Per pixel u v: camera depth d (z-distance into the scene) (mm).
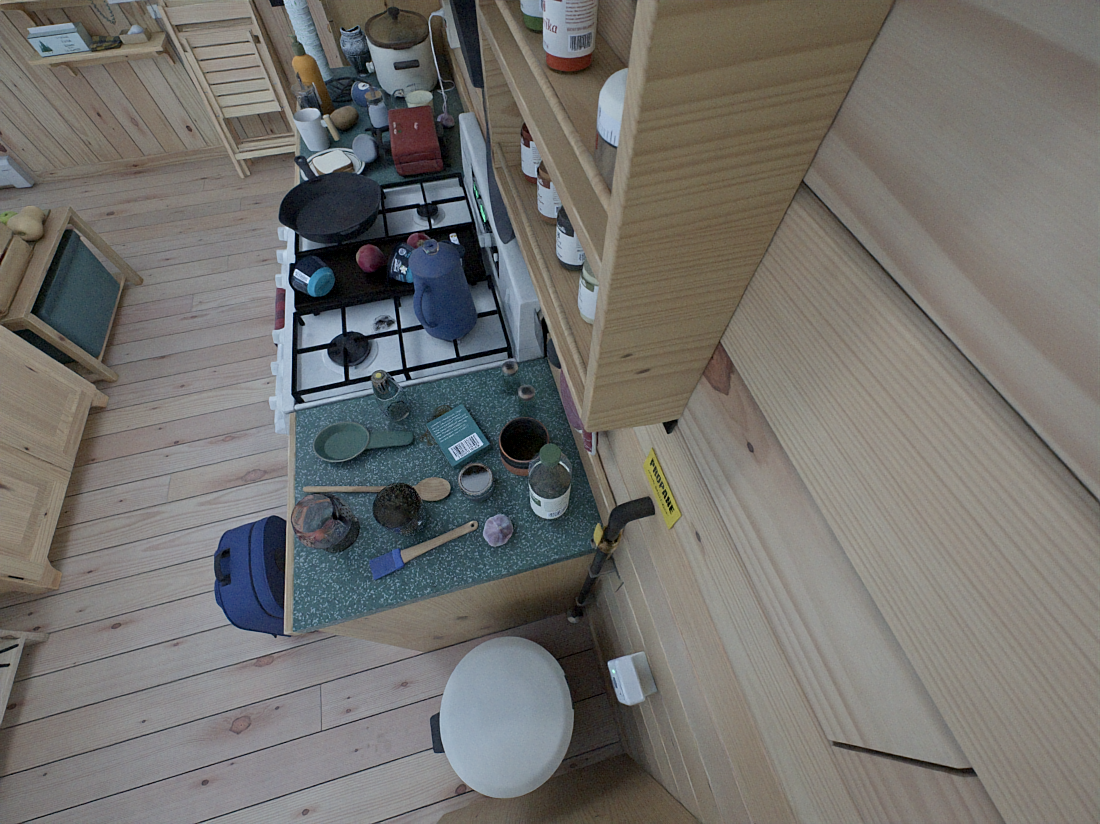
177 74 2704
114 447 1993
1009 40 150
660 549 634
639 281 277
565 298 510
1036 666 185
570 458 964
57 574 1703
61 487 1774
